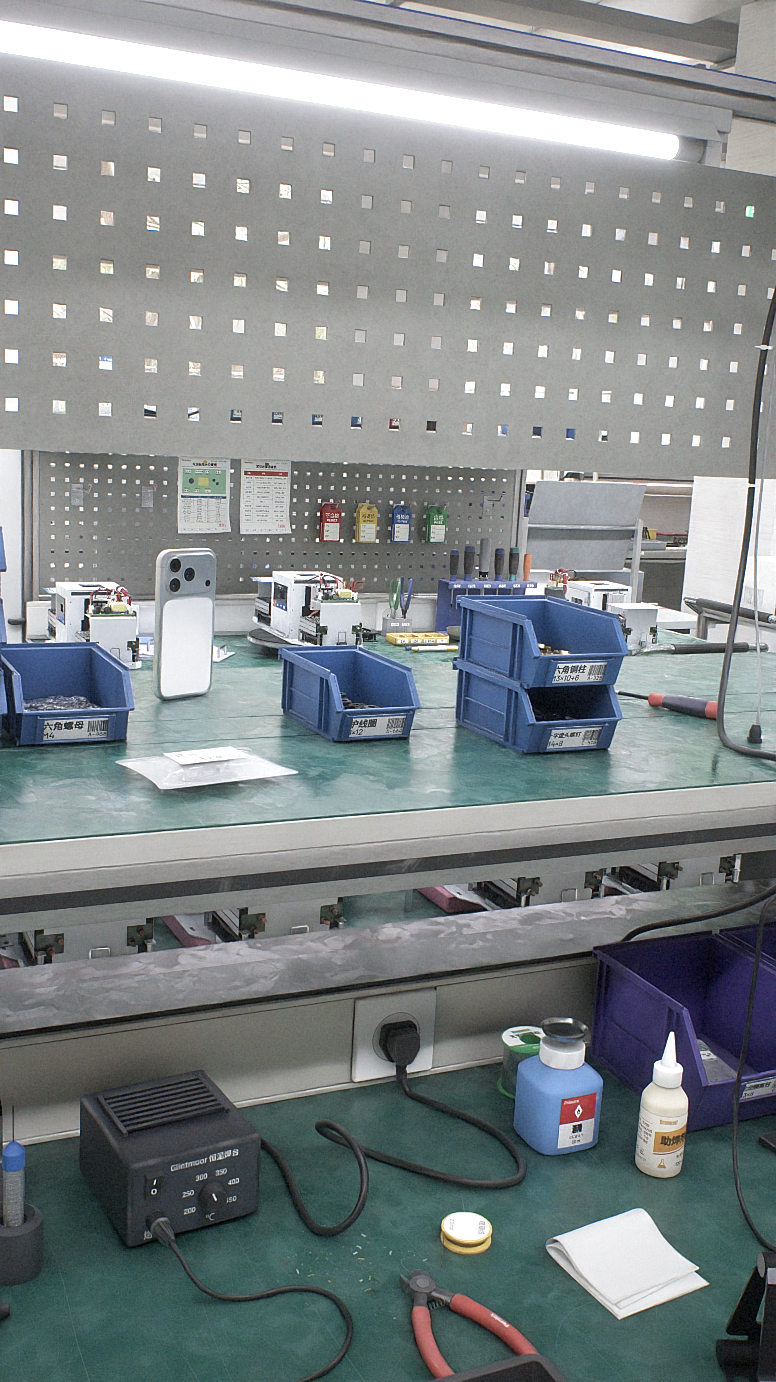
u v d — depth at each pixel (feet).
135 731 3.925
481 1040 4.372
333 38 4.695
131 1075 3.869
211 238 3.665
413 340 3.977
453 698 4.641
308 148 3.725
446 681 4.935
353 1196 3.618
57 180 3.468
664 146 5.378
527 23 16.909
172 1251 3.340
